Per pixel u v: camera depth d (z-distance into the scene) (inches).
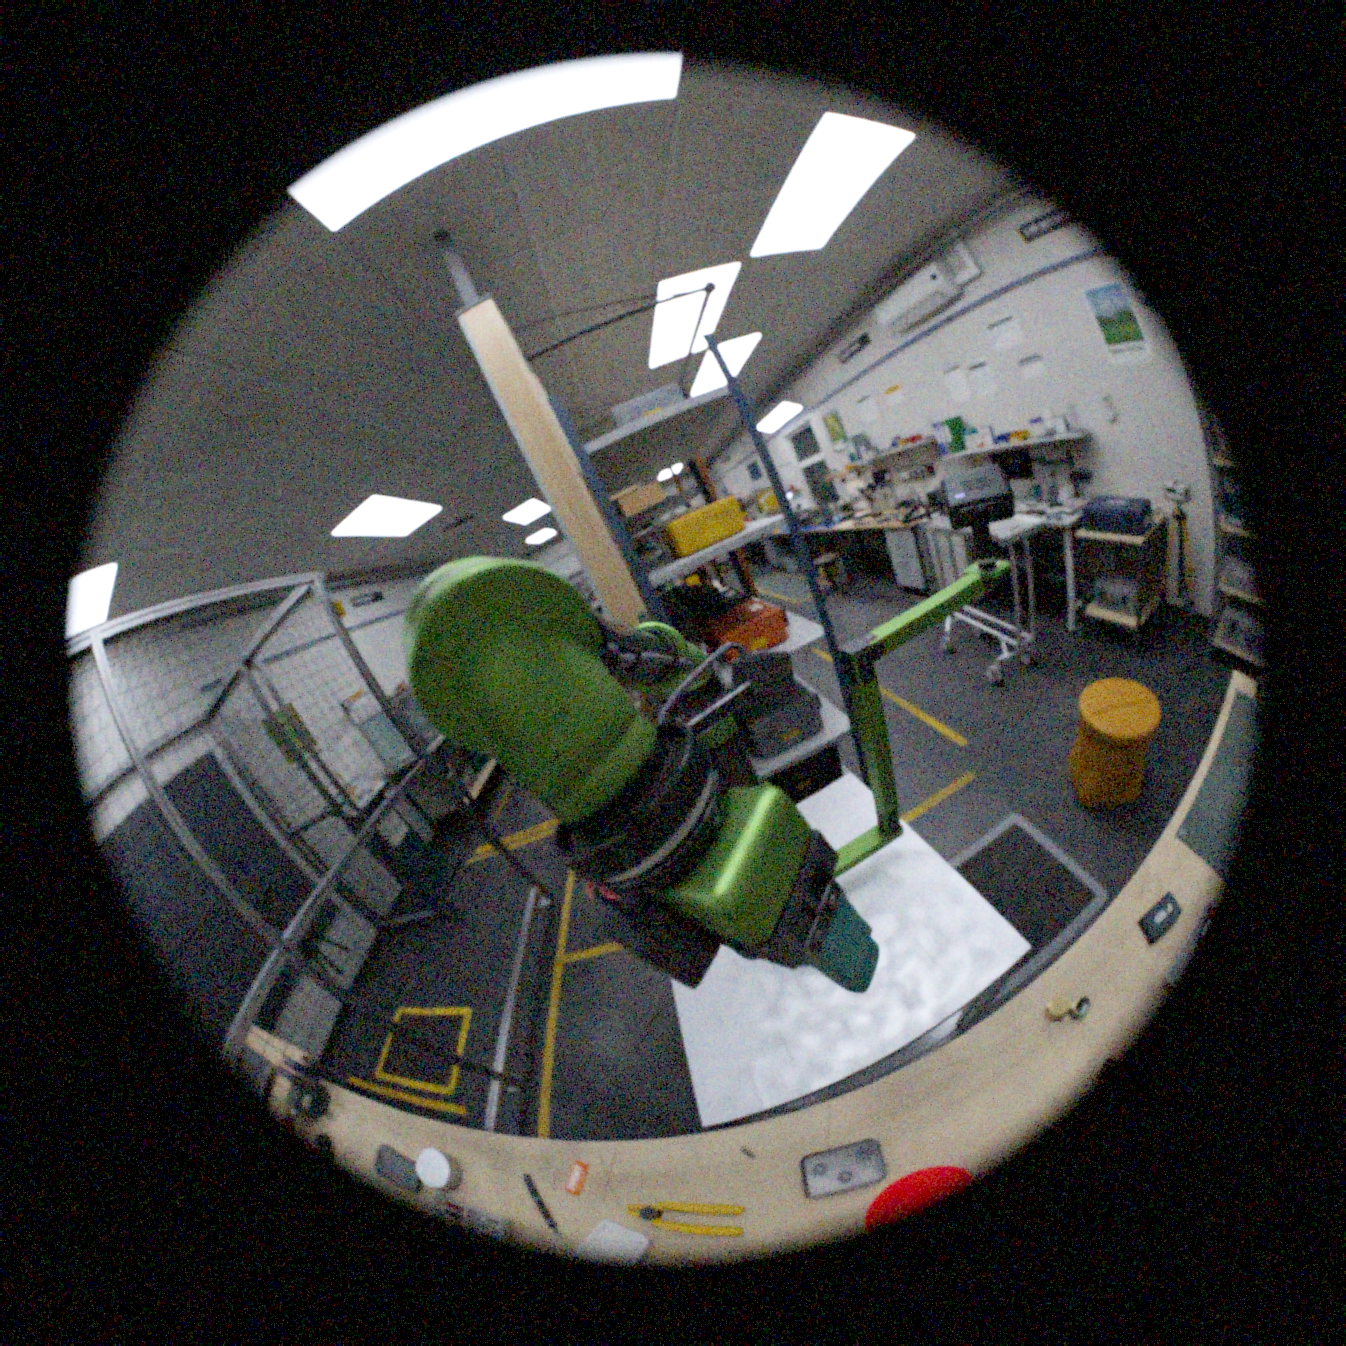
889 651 16.95
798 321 97.70
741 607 57.01
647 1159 7.98
